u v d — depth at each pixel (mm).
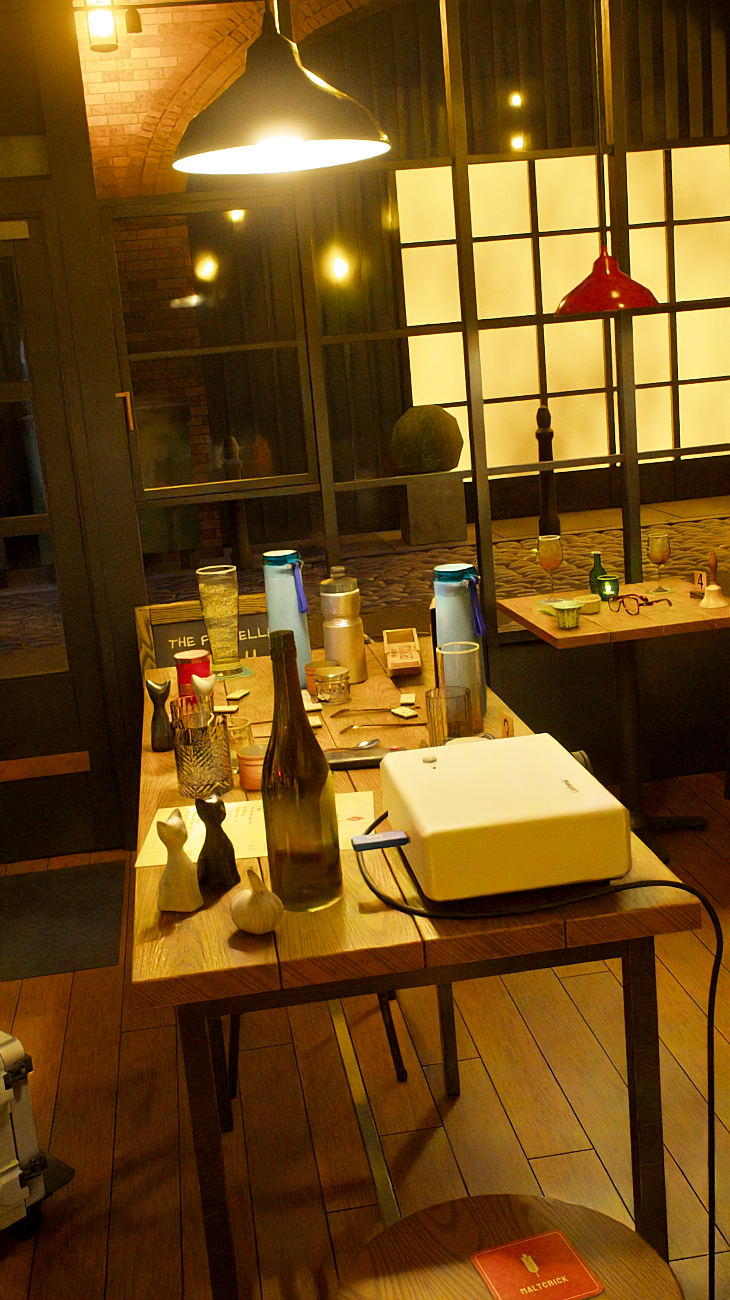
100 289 4180
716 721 4783
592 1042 3102
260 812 1821
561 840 1449
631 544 4588
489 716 2177
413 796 1537
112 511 4324
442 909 1467
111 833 4575
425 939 1399
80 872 4396
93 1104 3030
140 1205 2656
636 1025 1497
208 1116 1447
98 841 4574
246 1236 2535
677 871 4001
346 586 2418
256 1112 2940
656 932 1432
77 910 4095
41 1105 3046
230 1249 1484
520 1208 1342
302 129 1742
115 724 4463
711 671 4741
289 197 4231
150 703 2450
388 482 4447
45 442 4281
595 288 3851
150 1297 2397
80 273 4163
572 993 3333
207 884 1585
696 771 4812
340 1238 2506
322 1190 2651
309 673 2400
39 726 4466
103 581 4360
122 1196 2690
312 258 4249
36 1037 3355
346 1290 1249
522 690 4659
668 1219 2479
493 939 1407
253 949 1411
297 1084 3036
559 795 1499
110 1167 2789
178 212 4194
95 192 4121
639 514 4570
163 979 1366
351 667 2446
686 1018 3170
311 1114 2913
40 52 4020
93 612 4388
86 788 4531
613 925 1423
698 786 4695
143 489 4353
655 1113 1523
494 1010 3284
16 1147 2507
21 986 3647
